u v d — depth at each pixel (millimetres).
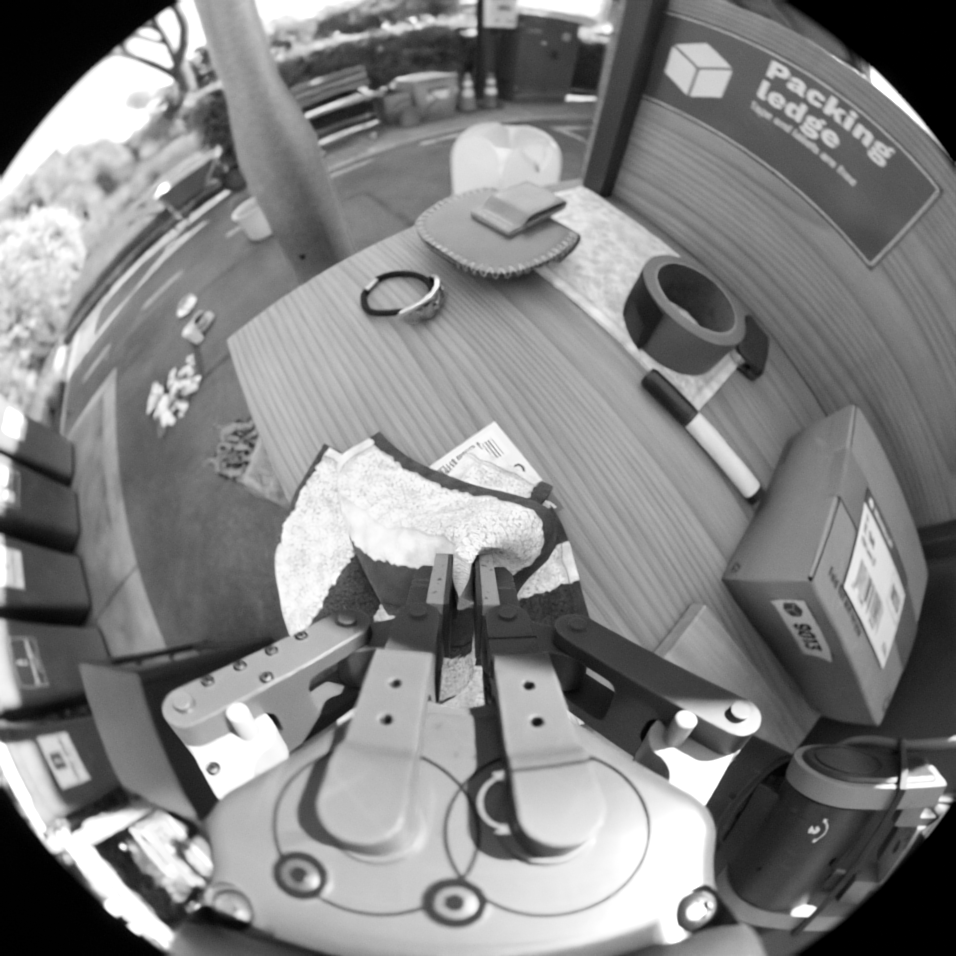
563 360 241
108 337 1406
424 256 269
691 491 217
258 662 57
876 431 180
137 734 327
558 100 2417
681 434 228
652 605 198
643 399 234
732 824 69
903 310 93
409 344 243
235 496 1117
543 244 229
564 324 249
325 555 188
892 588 108
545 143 912
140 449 1163
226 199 1787
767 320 253
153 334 1365
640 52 98
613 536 210
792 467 195
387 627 85
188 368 1257
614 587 201
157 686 416
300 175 346
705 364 217
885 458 135
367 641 77
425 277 244
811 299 187
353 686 76
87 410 1239
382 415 228
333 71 1430
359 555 167
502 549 132
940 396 85
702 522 212
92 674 346
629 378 238
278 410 229
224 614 1002
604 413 230
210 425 1191
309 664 61
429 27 1240
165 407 1165
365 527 171
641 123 191
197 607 1000
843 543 120
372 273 264
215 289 1419
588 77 2576
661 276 225
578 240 244
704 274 209
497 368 238
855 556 116
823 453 161
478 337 244
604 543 208
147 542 1052
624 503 215
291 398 231
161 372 1277
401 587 150
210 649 840
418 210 1532
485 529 126
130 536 1052
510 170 987
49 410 1188
